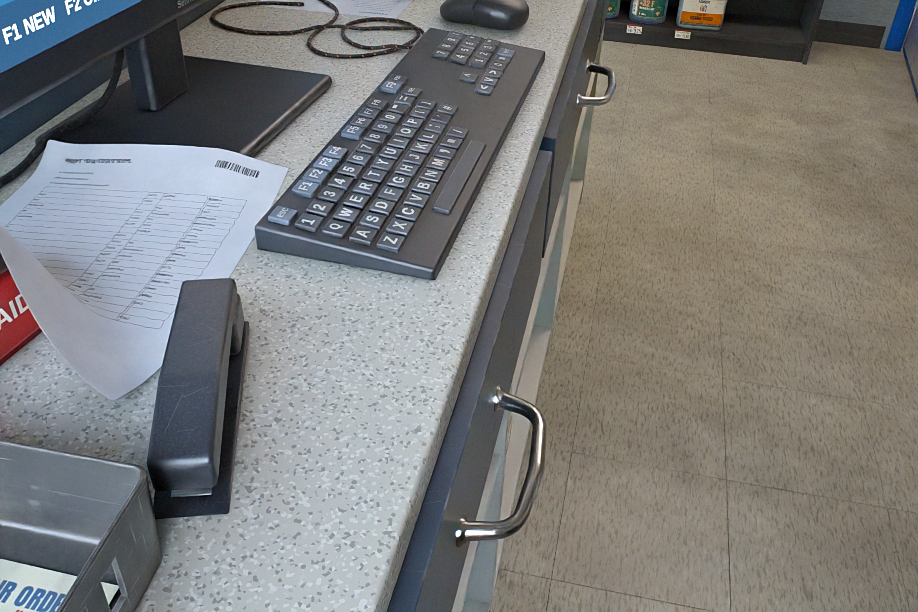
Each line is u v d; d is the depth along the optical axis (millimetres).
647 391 1815
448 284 575
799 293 2123
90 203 649
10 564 379
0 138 713
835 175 2648
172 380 424
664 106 3040
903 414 1775
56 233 613
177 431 404
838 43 3649
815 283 2161
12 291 489
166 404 414
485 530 538
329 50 926
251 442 453
